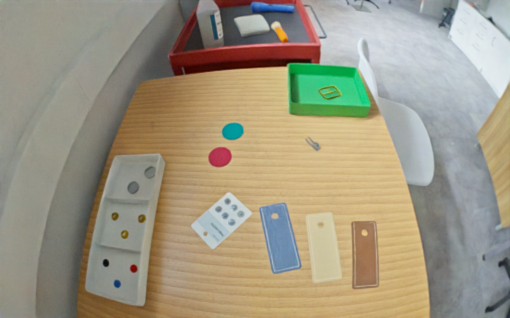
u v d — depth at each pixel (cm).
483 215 108.6
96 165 51.2
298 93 52.9
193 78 59.5
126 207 39.3
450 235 107.0
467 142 143.9
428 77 190.6
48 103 30.5
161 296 30.7
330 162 42.7
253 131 47.8
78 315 26.9
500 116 101.7
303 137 46.2
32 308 18.3
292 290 30.8
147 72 78.9
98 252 33.9
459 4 197.1
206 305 30.0
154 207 38.4
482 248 96.1
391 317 26.1
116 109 60.5
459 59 216.9
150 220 36.4
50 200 30.1
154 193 38.9
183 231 36.9
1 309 10.7
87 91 41.5
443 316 79.7
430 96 174.5
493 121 110.6
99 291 29.9
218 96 54.5
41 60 29.8
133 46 67.1
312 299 29.7
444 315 79.9
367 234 34.2
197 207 39.3
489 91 182.0
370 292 29.1
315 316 28.2
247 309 29.5
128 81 66.3
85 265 32.9
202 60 66.4
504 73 152.5
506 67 145.9
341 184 40.0
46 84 32.6
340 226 35.8
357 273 30.9
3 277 14.6
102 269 32.4
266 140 46.3
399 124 102.1
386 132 45.8
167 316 28.8
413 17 284.1
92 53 41.4
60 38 34.1
